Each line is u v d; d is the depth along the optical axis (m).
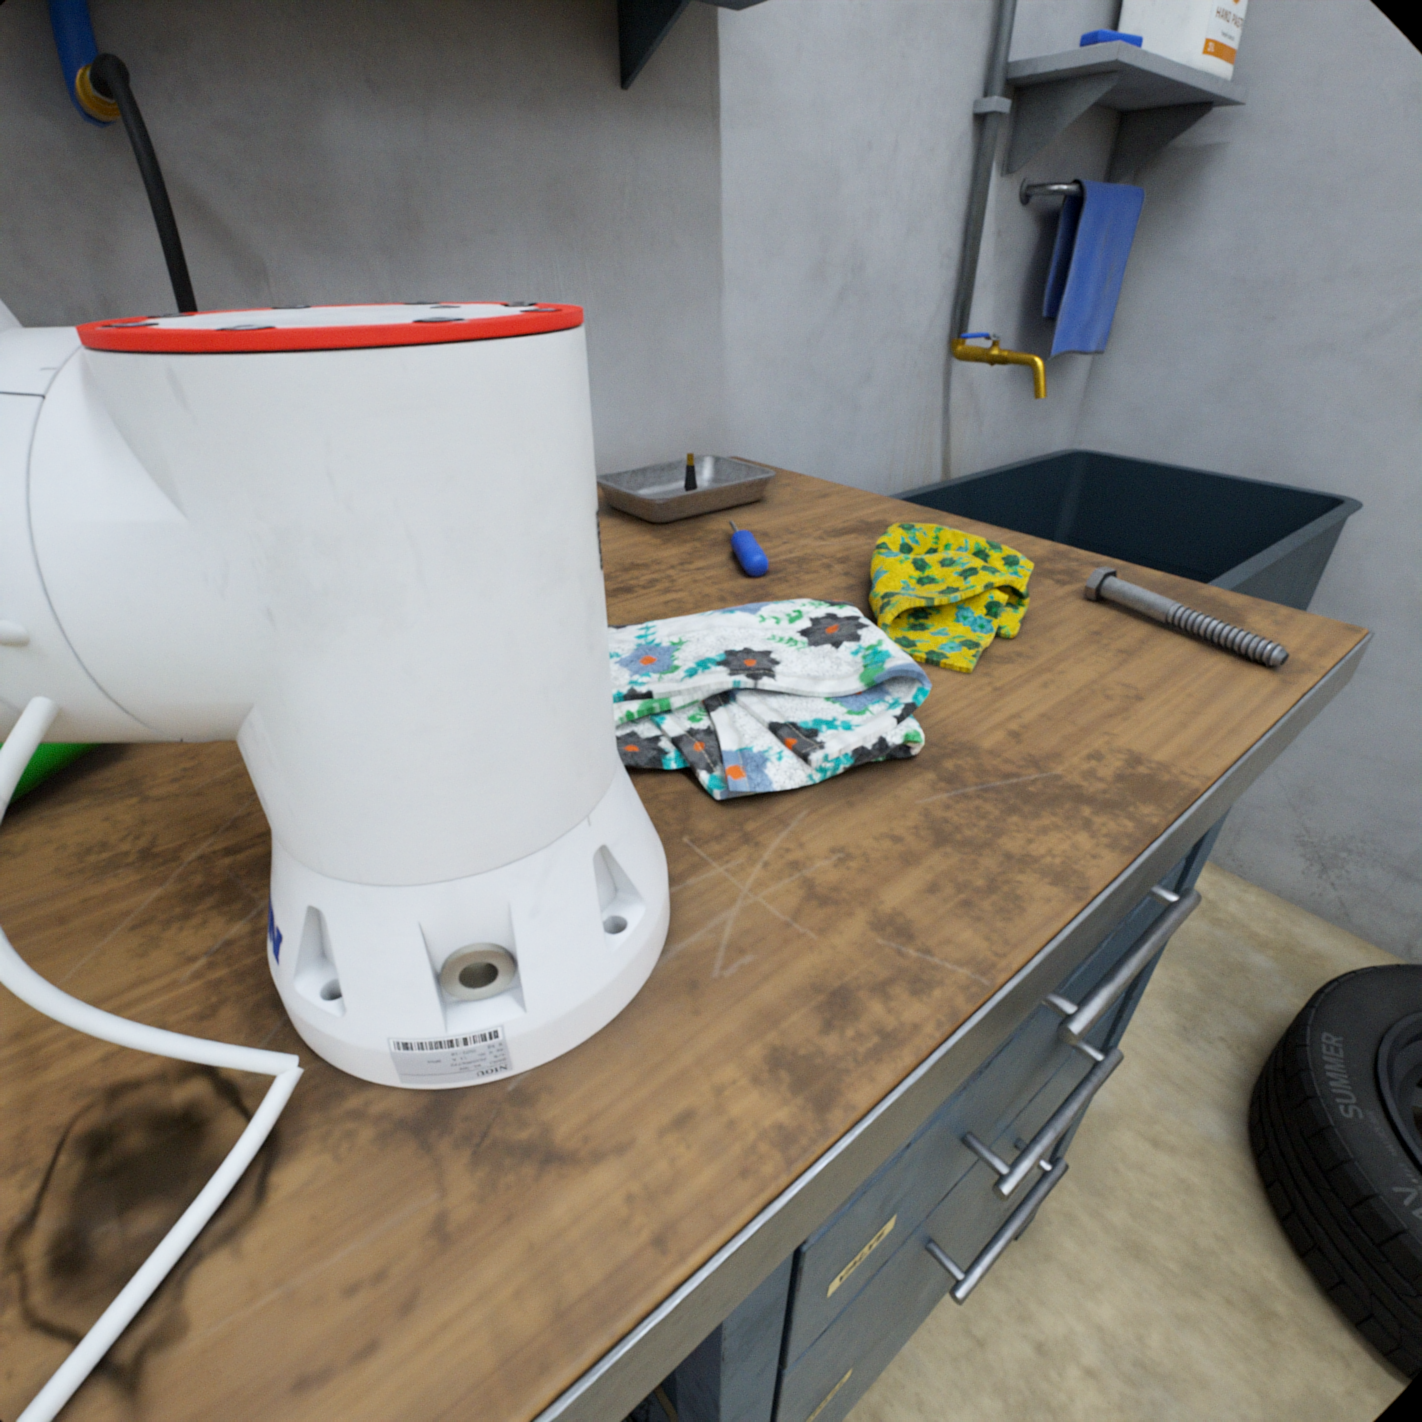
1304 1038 1.020
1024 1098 0.585
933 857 0.322
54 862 0.323
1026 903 0.298
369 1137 0.220
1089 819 0.342
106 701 0.182
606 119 0.715
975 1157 0.557
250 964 0.275
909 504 0.784
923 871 0.315
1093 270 1.198
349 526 0.157
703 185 0.805
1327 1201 0.900
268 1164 0.212
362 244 0.633
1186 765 0.378
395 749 0.186
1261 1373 0.851
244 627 0.168
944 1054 0.245
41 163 0.497
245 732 0.195
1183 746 0.393
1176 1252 0.966
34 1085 0.234
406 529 0.161
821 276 0.956
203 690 0.180
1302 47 1.071
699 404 0.919
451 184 0.656
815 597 0.569
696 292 0.853
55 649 0.171
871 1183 0.400
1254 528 1.276
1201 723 0.412
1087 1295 0.927
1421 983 1.081
